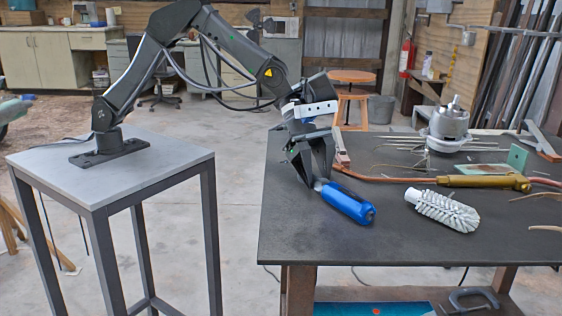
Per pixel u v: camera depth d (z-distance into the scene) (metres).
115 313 0.786
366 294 1.338
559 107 1.910
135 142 0.950
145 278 1.328
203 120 3.949
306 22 5.239
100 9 4.921
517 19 2.224
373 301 1.304
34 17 4.701
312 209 0.720
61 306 1.058
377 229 0.661
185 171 0.872
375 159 0.969
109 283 0.754
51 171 0.801
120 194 0.728
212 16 0.730
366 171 0.896
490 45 2.903
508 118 2.167
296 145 0.743
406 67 3.946
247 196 2.411
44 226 2.011
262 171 2.780
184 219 2.131
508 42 2.282
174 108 4.368
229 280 1.669
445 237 0.642
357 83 5.621
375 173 0.886
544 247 0.619
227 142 3.341
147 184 0.781
